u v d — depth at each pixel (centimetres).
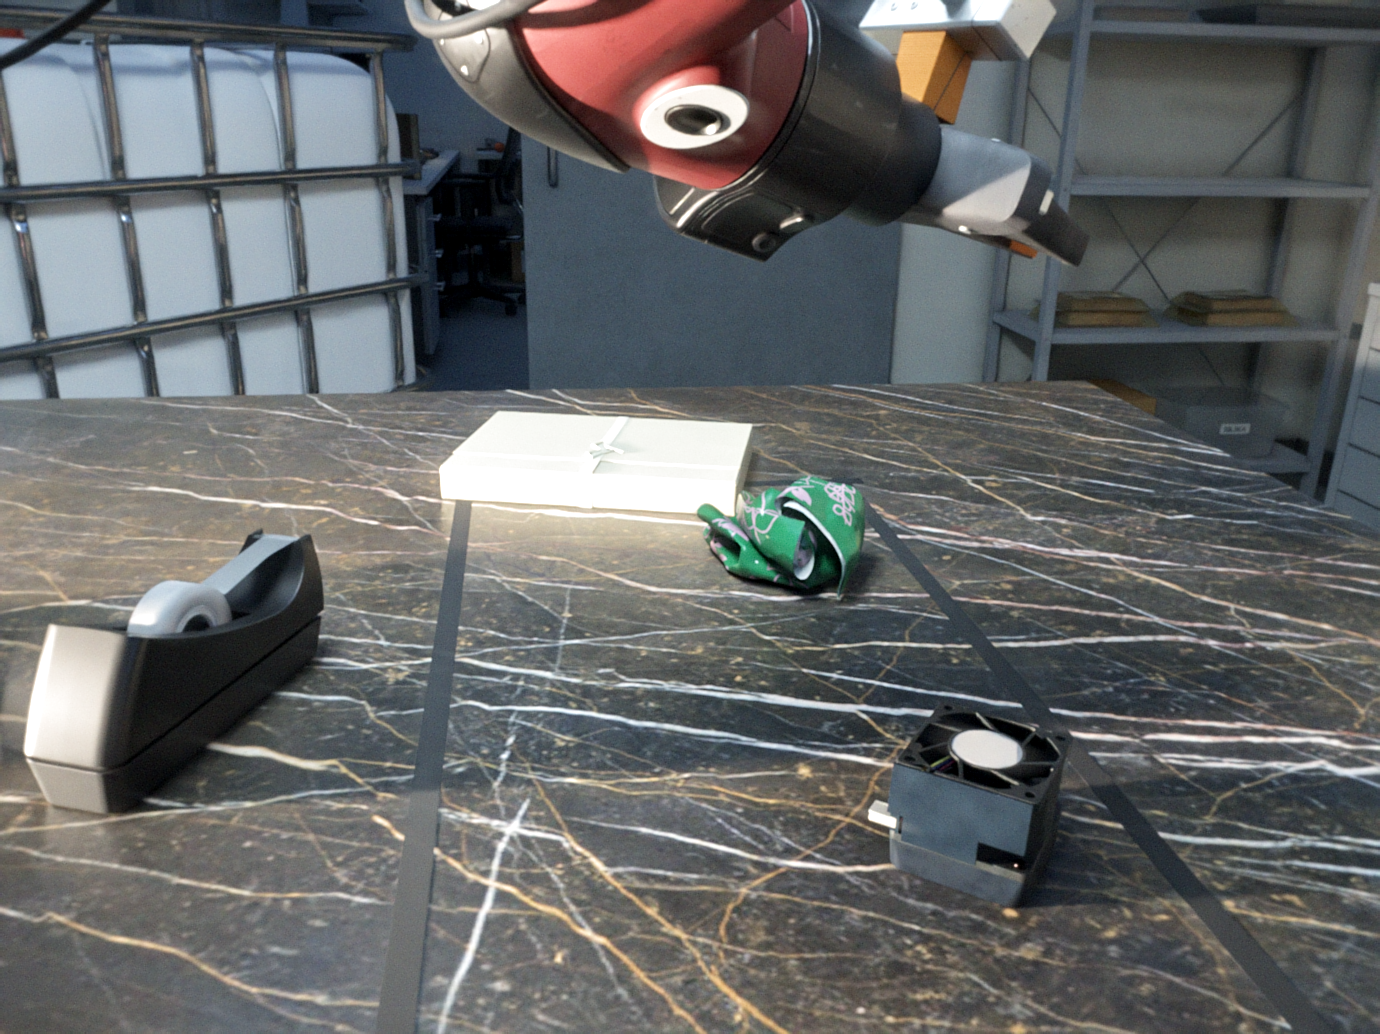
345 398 121.1
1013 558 82.2
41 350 159.5
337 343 211.2
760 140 42.5
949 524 88.5
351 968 42.7
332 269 206.9
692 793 53.9
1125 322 312.5
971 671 65.9
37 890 46.5
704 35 35.1
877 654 67.7
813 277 314.7
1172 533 87.6
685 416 116.7
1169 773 56.2
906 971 43.1
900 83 45.2
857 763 56.5
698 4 33.4
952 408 121.7
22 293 159.2
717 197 46.0
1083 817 52.6
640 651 67.5
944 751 48.6
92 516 86.8
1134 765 56.8
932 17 48.4
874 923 45.6
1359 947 44.7
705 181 44.5
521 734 58.5
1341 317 310.5
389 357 223.6
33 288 158.0
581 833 50.8
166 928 44.5
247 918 45.2
